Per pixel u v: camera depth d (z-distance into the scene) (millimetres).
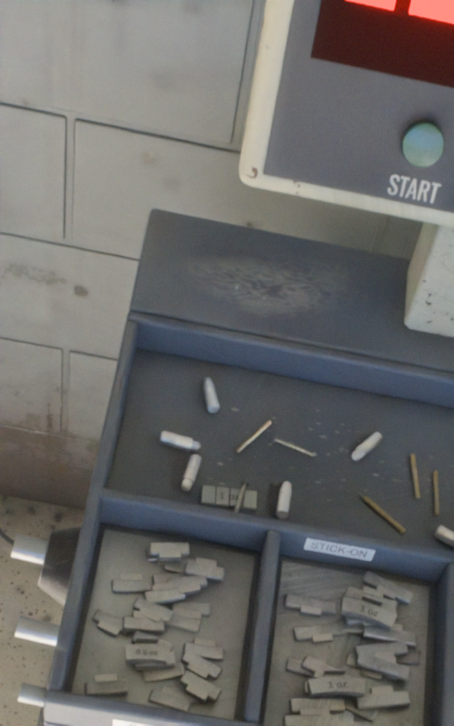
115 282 1696
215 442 1132
